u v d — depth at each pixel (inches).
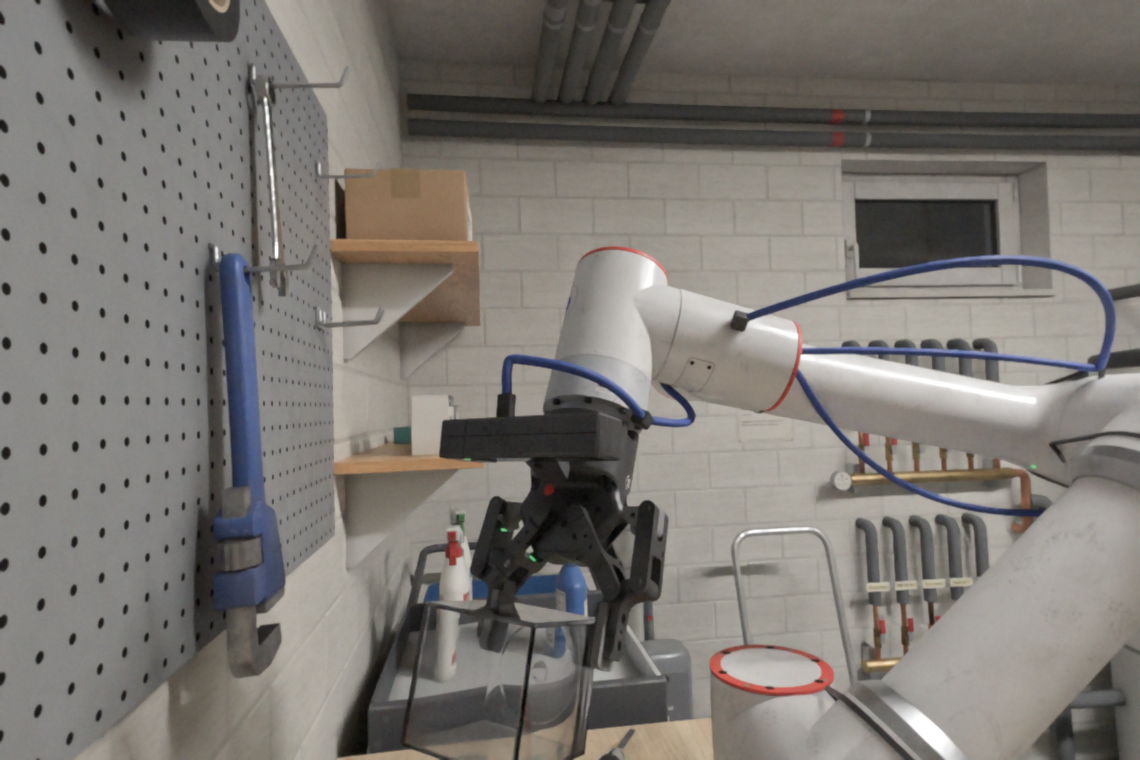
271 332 27.27
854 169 97.28
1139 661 82.76
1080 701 84.52
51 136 13.81
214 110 22.18
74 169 14.51
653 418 18.94
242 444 20.83
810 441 90.69
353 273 45.50
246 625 19.86
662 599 86.74
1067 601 19.43
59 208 13.95
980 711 18.87
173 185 19.03
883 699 19.68
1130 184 99.32
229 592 19.67
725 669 25.35
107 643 15.32
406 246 42.57
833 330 91.79
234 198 23.65
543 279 86.22
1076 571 19.71
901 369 25.59
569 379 18.88
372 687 54.19
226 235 22.79
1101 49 89.29
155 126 18.13
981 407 25.35
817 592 89.92
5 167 12.48
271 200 25.22
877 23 80.37
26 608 12.74
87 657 14.59
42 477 13.21
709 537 88.02
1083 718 94.60
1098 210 98.41
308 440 32.55
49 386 13.46
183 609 19.03
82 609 14.42
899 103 94.61
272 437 27.08
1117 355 83.88
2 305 12.26
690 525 87.70
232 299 20.86
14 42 12.89
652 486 87.18
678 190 89.39
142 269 17.16
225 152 22.98
